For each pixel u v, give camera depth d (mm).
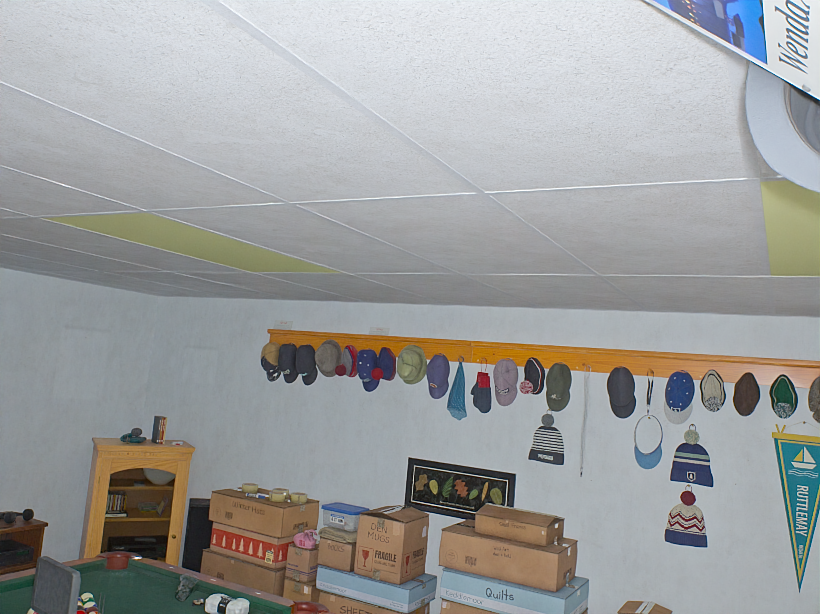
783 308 3270
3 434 4624
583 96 1116
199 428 5321
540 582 3506
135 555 3571
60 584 2288
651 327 3838
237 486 5071
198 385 5384
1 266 4513
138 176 1878
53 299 4910
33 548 4368
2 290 4590
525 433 4099
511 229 2116
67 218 2596
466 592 3634
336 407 4753
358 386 4691
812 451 3388
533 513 3763
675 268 2512
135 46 1080
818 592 3315
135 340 5536
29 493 4795
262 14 945
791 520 3390
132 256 3480
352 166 1612
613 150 1352
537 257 2534
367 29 961
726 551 3521
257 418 5066
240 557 4457
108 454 4714
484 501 4151
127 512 4869
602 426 3893
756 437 3524
